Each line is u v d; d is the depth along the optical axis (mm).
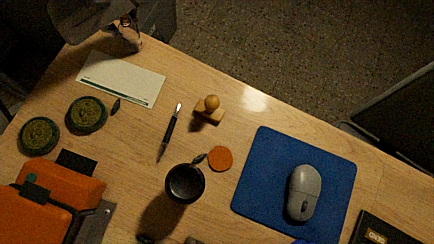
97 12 426
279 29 1506
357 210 539
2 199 365
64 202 414
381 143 901
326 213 527
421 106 663
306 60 1472
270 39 1483
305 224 518
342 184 546
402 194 557
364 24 1580
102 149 520
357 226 519
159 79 566
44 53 1291
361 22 1581
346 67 1487
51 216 367
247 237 505
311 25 1535
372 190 553
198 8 1487
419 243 522
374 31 1575
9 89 976
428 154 784
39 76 1301
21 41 1261
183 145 537
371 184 556
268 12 1527
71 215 388
